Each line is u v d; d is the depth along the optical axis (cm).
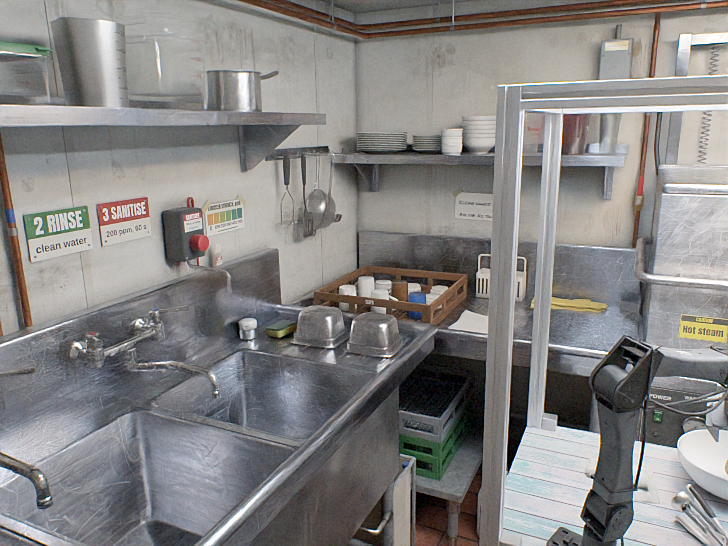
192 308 177.1
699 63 213.6
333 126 257.1
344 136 267.4
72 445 132.9
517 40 238.4
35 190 133.1
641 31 219.1
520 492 138.6
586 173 238.9
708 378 109.1
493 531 117.2
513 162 98.7
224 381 181.4
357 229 289.0
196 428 141.1
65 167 139.5
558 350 183.9
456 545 227.1
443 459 227.7
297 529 122.2
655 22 211.2
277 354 184.3
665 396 174.7
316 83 240.3
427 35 253.4
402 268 280.1
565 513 130.9
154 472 151.9
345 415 136.3
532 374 164.3
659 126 217.0
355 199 283.8
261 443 133.1
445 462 233.4
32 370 116.1
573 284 247.4
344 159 251.1
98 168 148.0
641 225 234.6
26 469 98.7
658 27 212.5
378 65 266.0
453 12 236.9
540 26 233.5
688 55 206.5
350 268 285.9
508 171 99.5
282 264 230.0
